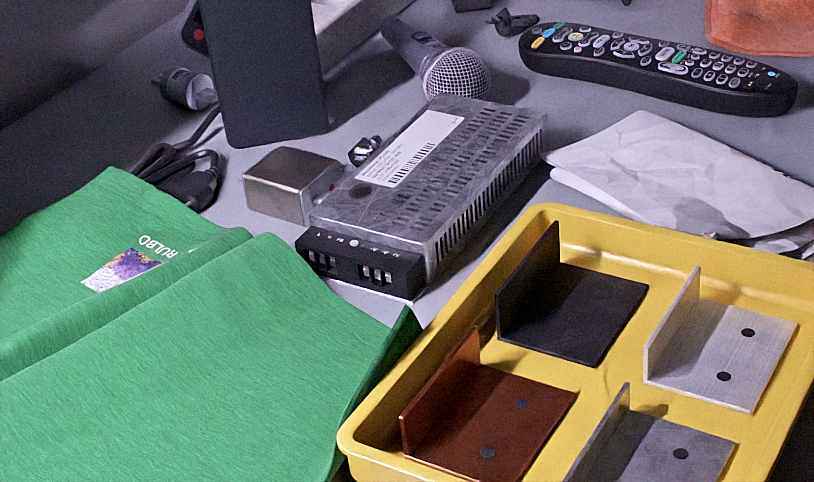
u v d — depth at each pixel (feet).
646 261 2.553
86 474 2.204
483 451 2.160
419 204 2.649
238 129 3.061
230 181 2.985
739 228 2.560
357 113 3.198
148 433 2.276
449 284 2.588
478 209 2.710
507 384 2.293
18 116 3.500
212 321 2.475
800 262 2.390
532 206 2.619
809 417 2.192
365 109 3.212
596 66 3.156
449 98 3.007
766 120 3.003
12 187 3.047
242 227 2.737
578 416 2.224
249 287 2.536
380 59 3.430
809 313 2.398
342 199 2.690
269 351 2.434
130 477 2.189
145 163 3.022
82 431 2.286
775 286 2.429
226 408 2.312
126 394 2.349
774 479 2.084
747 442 2.139
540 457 2.151
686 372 2.279
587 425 2.204
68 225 2.789
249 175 2.812
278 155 2.871
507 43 3.443
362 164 2.798
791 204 2.623
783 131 2.957
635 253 2.559
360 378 2.348
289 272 2.572
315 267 2.634
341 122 3.168
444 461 2.149
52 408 2.313
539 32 3.303
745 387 2.234
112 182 2.902
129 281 2.551
